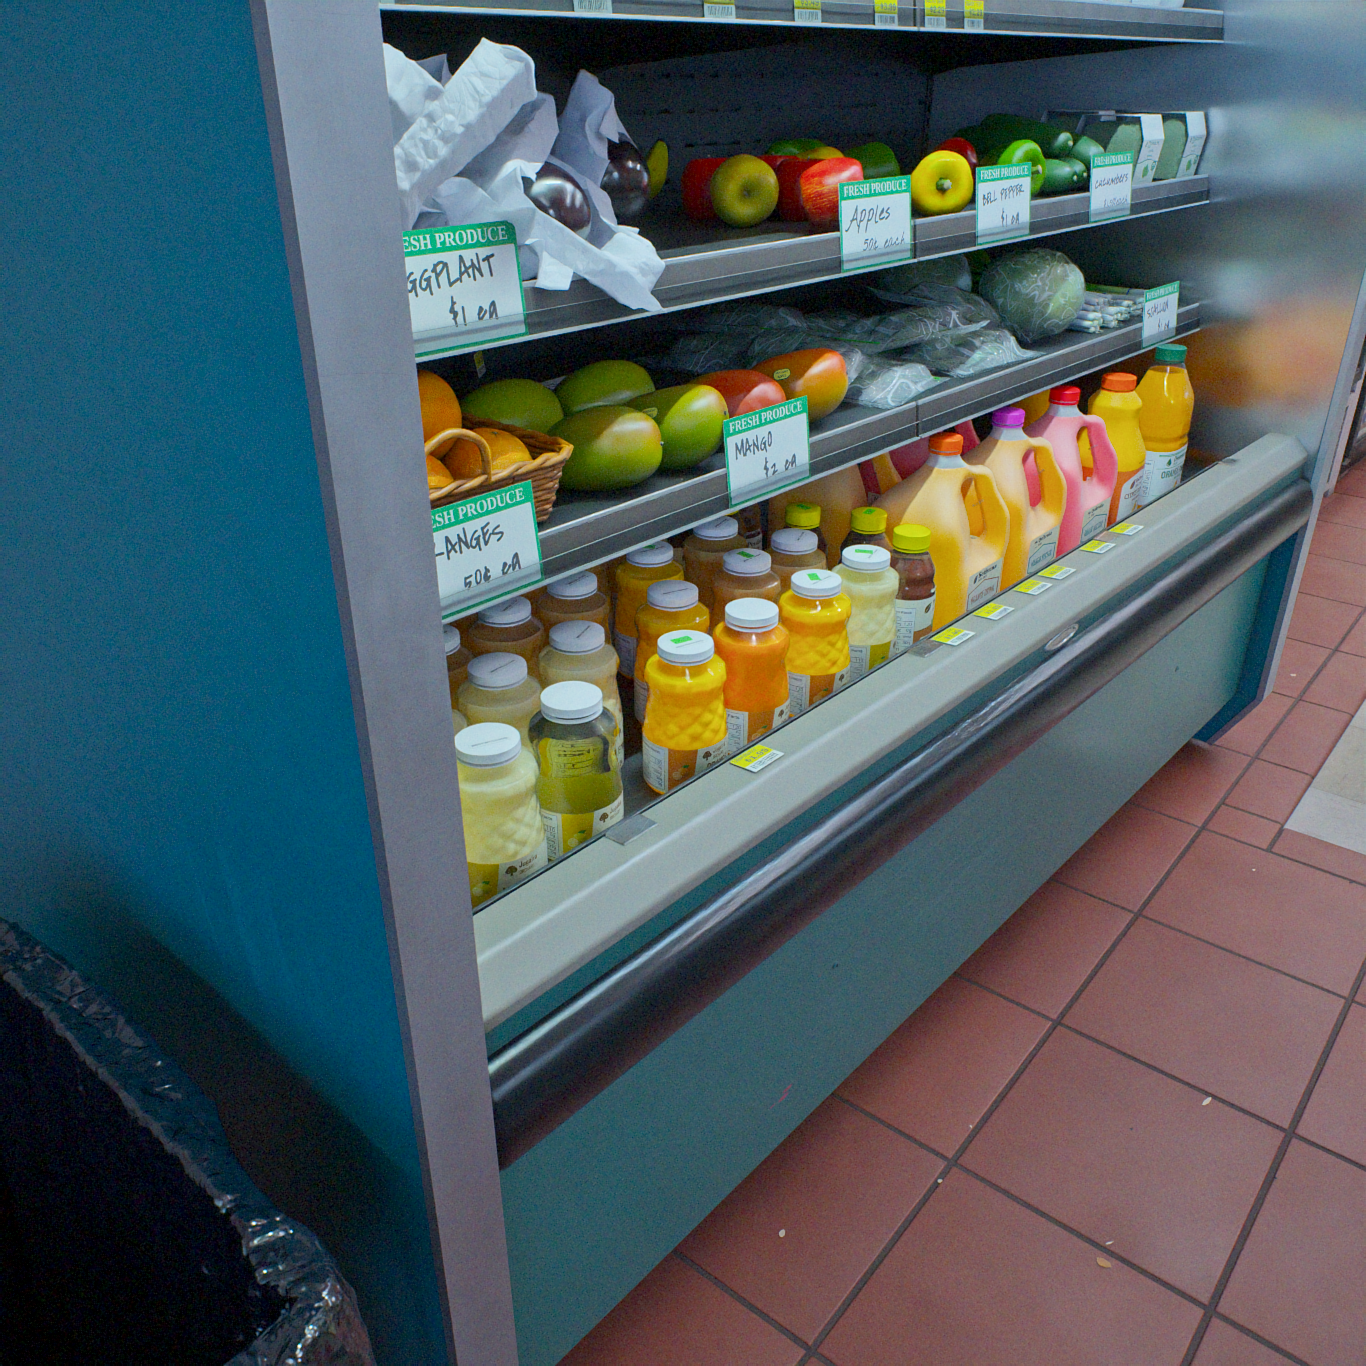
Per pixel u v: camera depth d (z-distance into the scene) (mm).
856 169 1274
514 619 1237
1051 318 1737
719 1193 1225
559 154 1151
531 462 1015
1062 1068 1595
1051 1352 1243
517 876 1027
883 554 1386
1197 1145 1482
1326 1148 1479
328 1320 616
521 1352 1027
